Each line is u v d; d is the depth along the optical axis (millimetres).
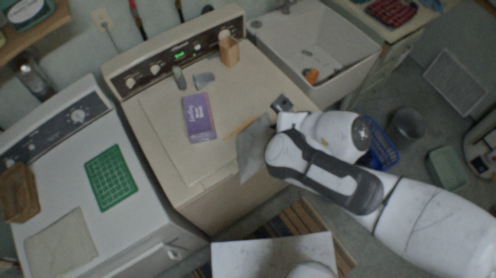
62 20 617
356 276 1521
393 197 300
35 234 788
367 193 311
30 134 848
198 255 1618
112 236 814
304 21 1494
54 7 636
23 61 762
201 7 1204
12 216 783
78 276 746
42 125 863
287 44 1574
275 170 456
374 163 1893
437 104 2159
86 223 832
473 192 1736
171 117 1010
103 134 1006
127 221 840
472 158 1782
